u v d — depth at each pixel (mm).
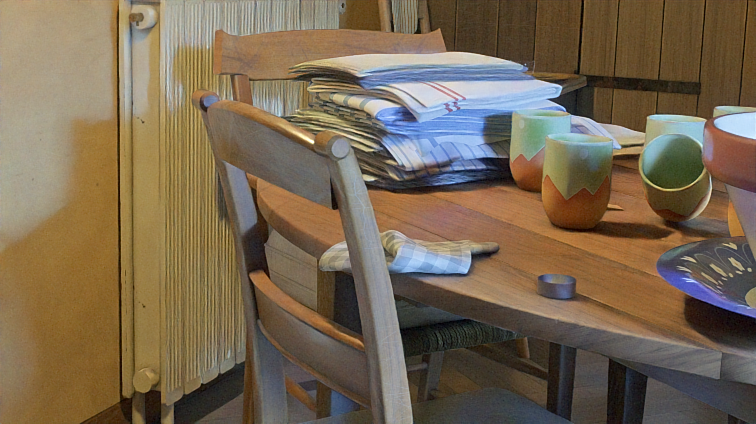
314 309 2344
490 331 2329
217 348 2916
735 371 1081
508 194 1762
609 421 2437
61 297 2572
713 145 1137
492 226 1551
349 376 1364
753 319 1112
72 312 2613
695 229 1570
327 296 2060
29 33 2387
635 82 3742
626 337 1130
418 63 1820
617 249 1449
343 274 2038
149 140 2657
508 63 1913
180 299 2736
